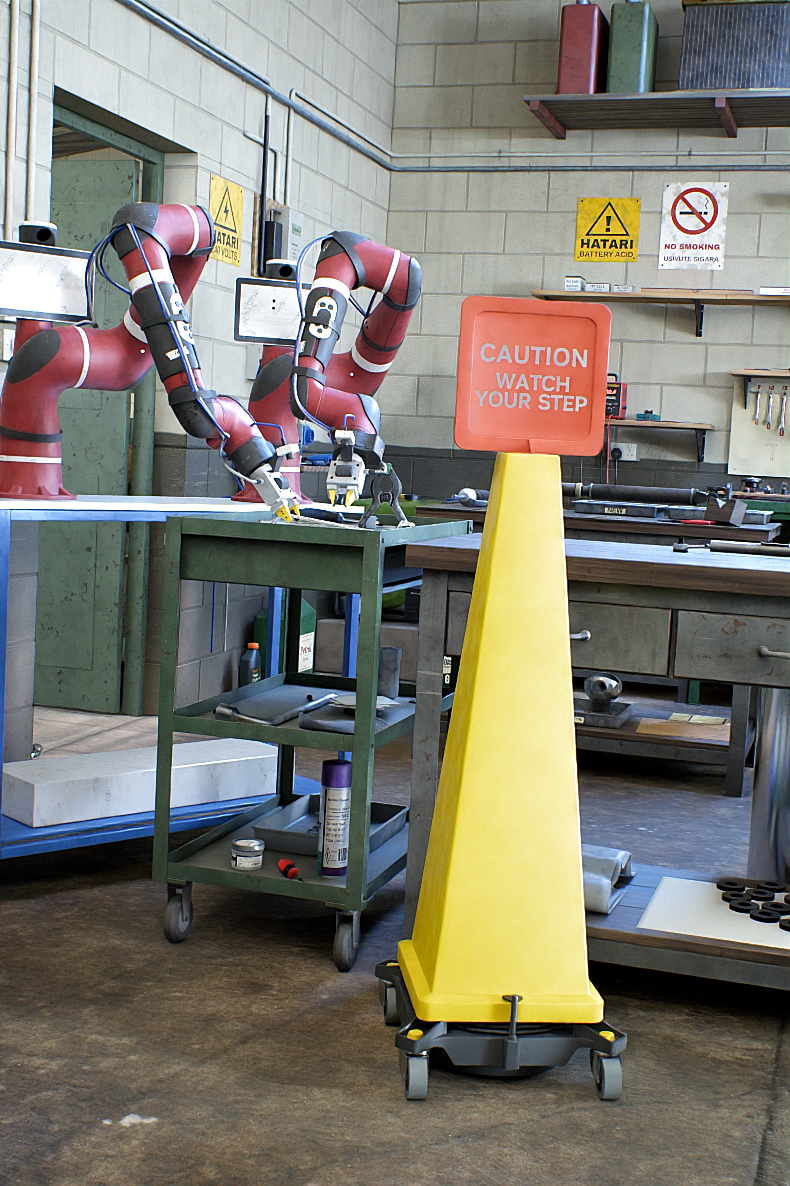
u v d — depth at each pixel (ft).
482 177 24.049
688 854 13.271
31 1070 8.081
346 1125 7.628
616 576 9.035
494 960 8.177
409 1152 7.372
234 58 18.327
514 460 8.192
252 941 10.351
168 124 16.966
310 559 9.737
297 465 12.623
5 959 9.744
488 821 8.174
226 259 18.709
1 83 13.765
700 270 23.136
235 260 18.968
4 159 13.908
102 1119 7.550
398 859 10.473
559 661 8.221
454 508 16.435
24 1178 6.914
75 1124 7.480
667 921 9.560
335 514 11.595
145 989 9.349
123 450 18.010
